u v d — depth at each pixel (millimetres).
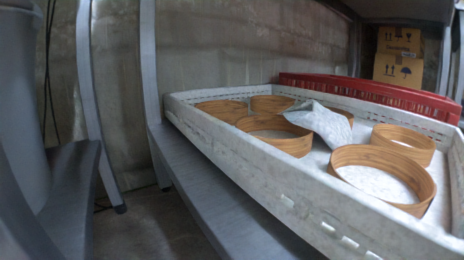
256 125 367
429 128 276
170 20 457
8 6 55
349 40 1052
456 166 168
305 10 738
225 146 224
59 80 326
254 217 175
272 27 673
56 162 236
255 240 147
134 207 448
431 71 1029
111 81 416
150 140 454
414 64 793
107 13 351
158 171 490
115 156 474
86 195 177
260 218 173
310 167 125
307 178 121
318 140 326
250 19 607
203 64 564
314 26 809
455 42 647
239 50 623
